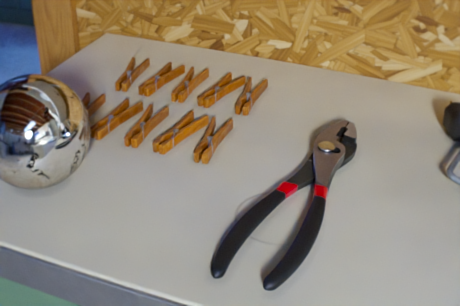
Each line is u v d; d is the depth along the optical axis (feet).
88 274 1.698
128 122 2.335
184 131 2.229
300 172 2.037
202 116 2.373
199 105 2.431
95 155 2.156
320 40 2.674
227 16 2.773
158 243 1.797
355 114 2.398
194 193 1.989
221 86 2.524
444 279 1.680
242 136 2.262
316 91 2.543
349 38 2.624
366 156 2.166
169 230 1.843
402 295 1.633
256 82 2.600
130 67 2.631
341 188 2.016
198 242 1.802
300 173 2.032
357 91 2.548
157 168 2.097
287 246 1.792
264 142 2.232
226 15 2.773
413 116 2.392
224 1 2.745
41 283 1.776
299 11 2.647
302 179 2.008
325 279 1.684
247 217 1.833
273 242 1.805
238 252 1.770
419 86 2.610
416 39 2.523
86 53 2.825
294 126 2.321
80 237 1.811
